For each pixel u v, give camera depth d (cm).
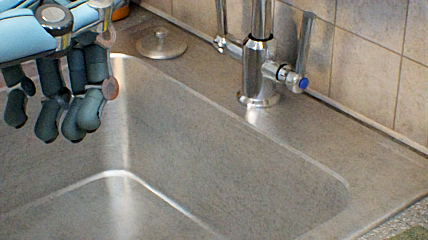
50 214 127.2
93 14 57.5
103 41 61.2
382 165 106.3
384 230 96.8
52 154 128.6
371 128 113.4
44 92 63.8
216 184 121.5
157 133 128.2
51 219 126.3
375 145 109.8
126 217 126.8
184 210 128.0
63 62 126.1
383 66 109.7
